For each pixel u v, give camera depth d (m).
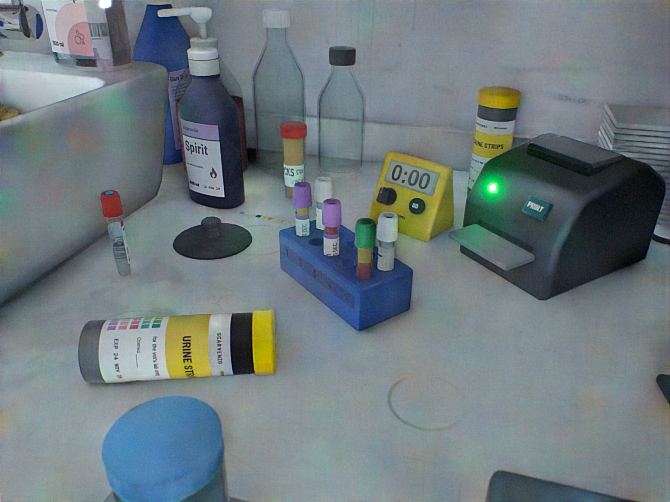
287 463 0.337
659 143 0.591
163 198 0.677
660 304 0.490
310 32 0.755
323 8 0.736
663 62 0.657
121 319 0.390
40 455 0.341
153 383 0.396
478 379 0.404
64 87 0.578
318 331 0.451
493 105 0.619
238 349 0.379
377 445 0.350
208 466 0.228
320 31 0.750
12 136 0.427
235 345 0.379
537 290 0.486
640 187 0.485
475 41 0.703
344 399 0.385
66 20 0.567
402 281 0.456
